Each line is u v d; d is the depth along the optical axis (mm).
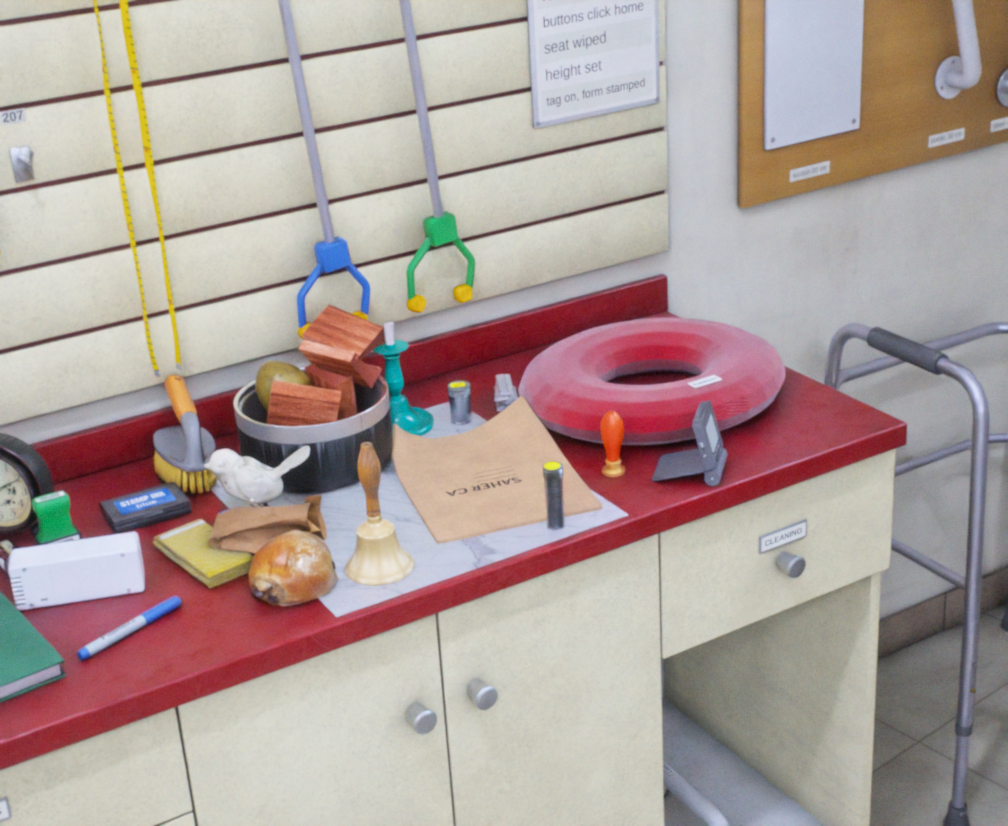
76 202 1994
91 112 1967
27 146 1937
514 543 1888
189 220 2080
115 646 1732
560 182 2364
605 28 2311
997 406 3095
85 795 1677
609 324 2337
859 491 2153
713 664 2688
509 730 1963
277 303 2186
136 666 1693
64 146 1963
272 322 2192
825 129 2595
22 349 2025
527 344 2438
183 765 1729
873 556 2213
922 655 3146
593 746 2049
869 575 2223
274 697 1762
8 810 1633
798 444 2088
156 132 2018
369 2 2111
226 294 2143
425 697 1875
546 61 2277
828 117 2590
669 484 2005
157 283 2086
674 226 2532
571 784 2051
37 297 2008
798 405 2199
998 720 2938
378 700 1840
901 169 2750
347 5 2096
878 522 2195
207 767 1746
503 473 2050
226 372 2205
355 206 2199
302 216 2163
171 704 1672
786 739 2553
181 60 2004
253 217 2136
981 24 2711
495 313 2407
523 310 2432
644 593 2006
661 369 2309
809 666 2445
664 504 1957
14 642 1713
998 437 3031
